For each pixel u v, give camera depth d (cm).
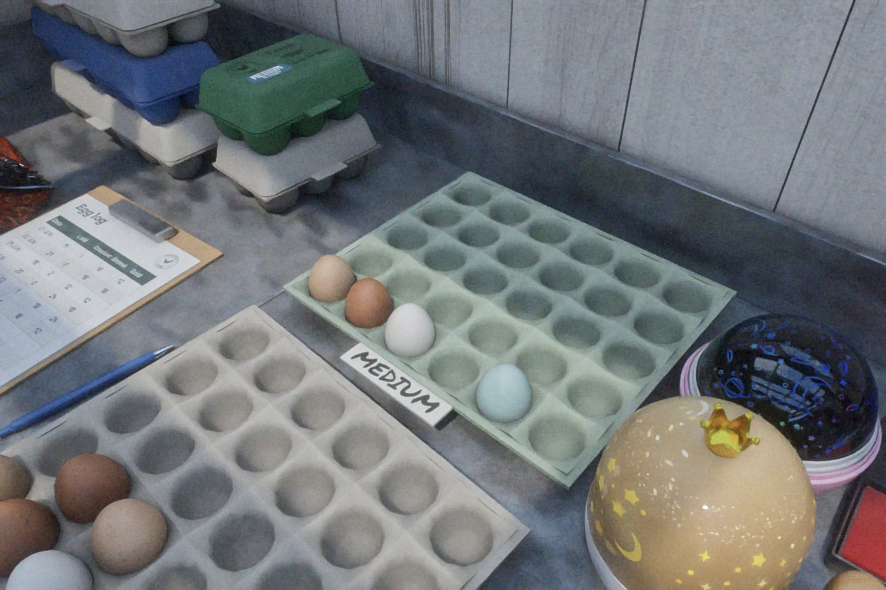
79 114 89.1
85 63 74.8
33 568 36.3
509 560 42.6
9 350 56.6
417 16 73.1
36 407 52.7
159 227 67.8
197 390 53.4
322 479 45.8
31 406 52.7
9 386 53.8
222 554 42.2
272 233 69.4
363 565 39.8
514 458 48.3
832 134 49.5
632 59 57.8
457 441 49.5
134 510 39.4
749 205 55.9
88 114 83.0
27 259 66.0
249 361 52.1
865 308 52.8
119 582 39.0
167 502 43.1
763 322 44.1
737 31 50.6
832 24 46.0
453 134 76.2
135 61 67.6
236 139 69.4
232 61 67.1
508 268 60.0
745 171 55.8
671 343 55.7
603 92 61.5
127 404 50.6
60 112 91.1
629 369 54.0
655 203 61.6
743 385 41.9
